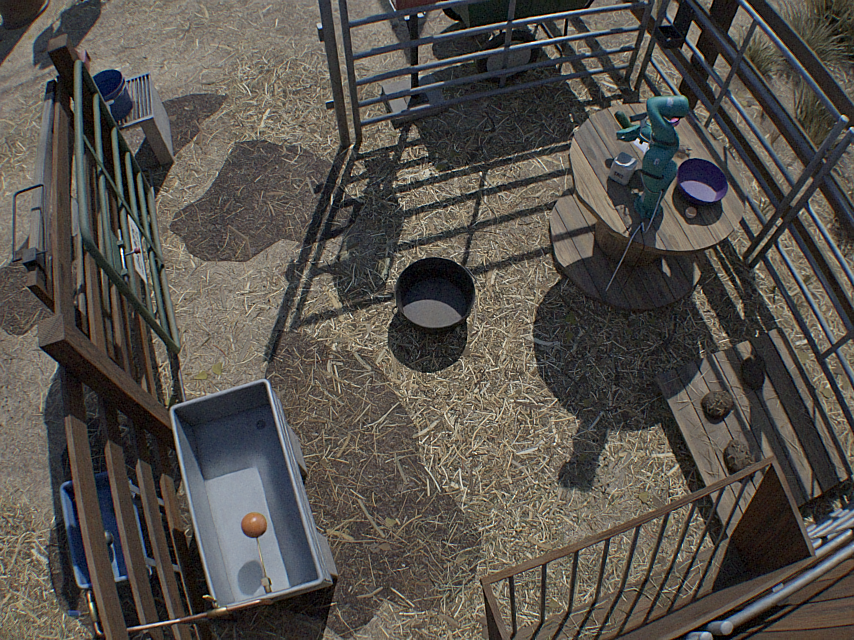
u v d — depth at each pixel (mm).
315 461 2959
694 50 3312
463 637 2614
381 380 3145
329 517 2844
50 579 2635
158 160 3680
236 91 4009
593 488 2918
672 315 3325
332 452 2981
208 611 1928
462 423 3056
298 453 2826
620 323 3300
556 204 3578
